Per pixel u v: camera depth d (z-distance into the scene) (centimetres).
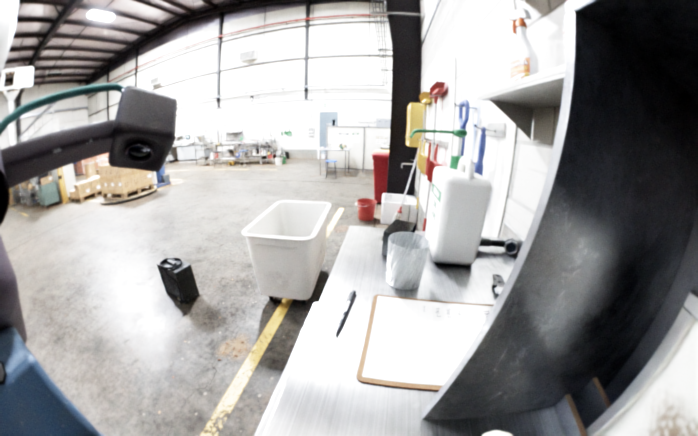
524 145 68.6
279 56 945.1
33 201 424.5
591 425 13.9
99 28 642.9
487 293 51.9
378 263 66.5
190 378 108.4
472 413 24.1
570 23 9.6
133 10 657.9
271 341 144.6
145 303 161.2
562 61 40.9
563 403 20.4
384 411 27.6
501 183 85.4
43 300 123.3
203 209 394.9
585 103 11.3
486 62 91.0
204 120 1109.2
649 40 5.3
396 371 33.7
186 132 1149.9
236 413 94.1
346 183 591.7
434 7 189.3
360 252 72.5
